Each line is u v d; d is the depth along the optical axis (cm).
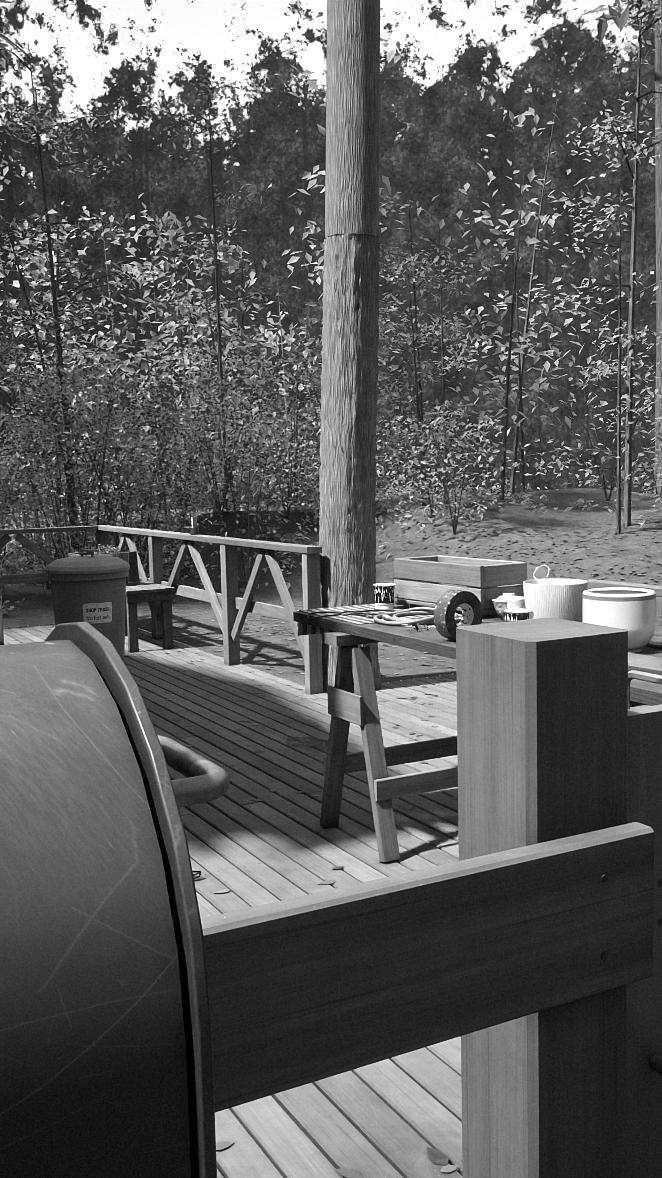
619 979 84.4
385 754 406.6
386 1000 74.4
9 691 29.1
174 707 619.1
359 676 370.4
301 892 340.4
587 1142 87.3
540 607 329.6
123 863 26.5
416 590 404.4
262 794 446.1
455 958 76.9
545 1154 85.3
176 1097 26.3
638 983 94.8
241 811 424.2
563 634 84.2
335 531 638.4
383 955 74.0
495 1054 88.1
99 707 29.2
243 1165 206.3
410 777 369.9
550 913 80.6
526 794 82.3
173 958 26.3
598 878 82.5
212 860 370.5
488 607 376.0
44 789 26.8
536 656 81.1
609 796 85.5
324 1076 72.6
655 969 95.6
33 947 25.0
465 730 88.7
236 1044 69.3
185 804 31.8
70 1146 25.1
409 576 407.5
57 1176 25.1
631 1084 95.3
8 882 25.2
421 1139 212.9
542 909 80.2
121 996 25.7
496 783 85.5
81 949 25.5
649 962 85.7
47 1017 24.9
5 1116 24.4
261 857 372.4
